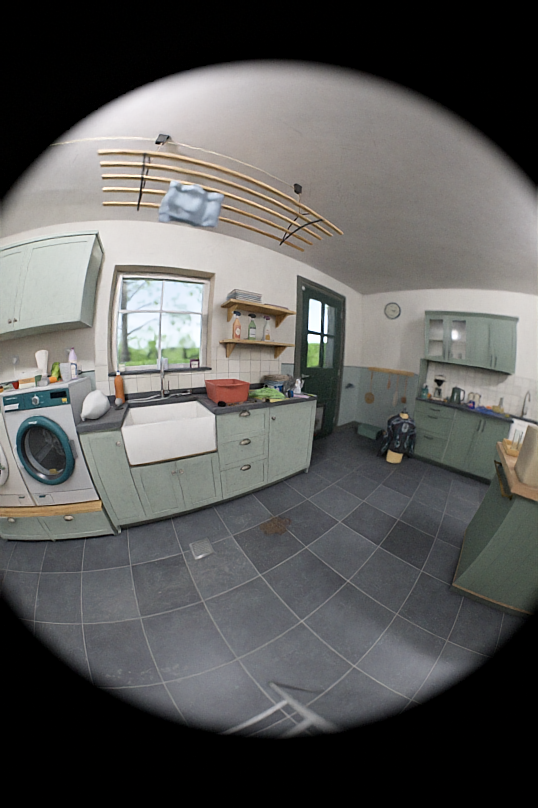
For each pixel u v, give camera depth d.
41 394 0.599
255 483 1.674
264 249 1.869
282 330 2.265
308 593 0.764
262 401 1.547
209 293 1.795
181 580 0.768
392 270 1.963
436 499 1.412
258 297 1.739
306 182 0.820
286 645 0.442
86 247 0.666
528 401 1.013
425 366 2.302
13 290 0.360
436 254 1.262
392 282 2.331
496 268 0.890
